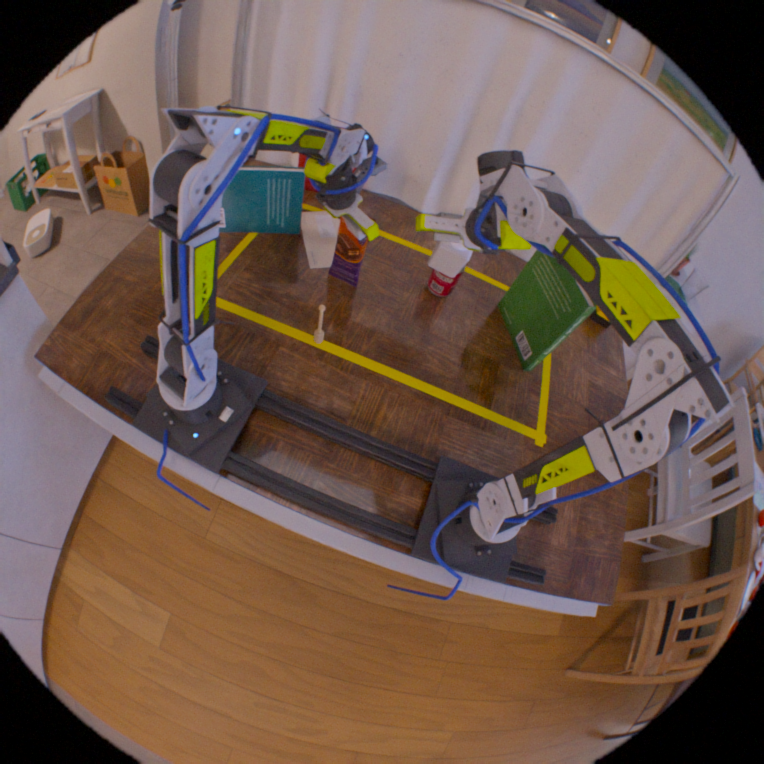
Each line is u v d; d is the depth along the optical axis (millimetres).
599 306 268
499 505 458
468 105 715
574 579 594
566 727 890
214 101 1280
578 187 773
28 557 670
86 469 988
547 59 524
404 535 567
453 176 919
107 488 1112
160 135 1341
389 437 672
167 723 716
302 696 916
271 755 748
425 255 934
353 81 749
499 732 898
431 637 1099
